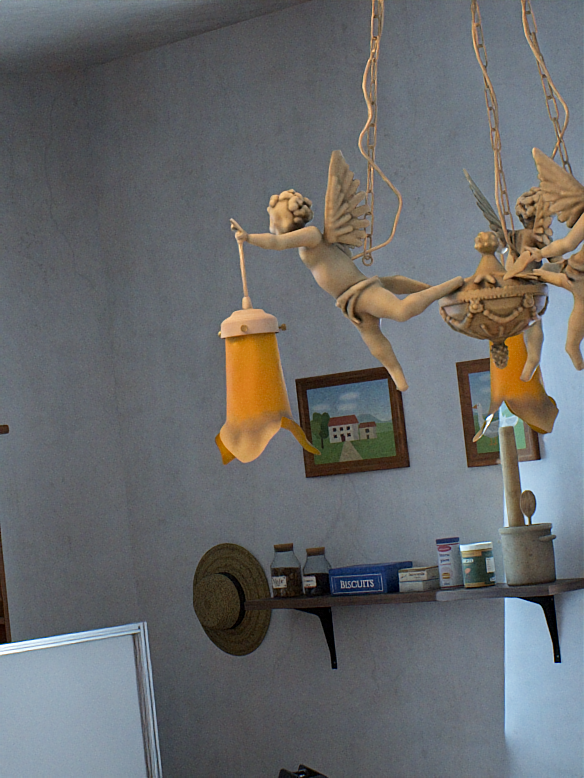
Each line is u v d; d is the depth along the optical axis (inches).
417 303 102.86
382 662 272.62
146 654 264.19
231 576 288.55
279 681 284.87
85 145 310.63
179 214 298.78
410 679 269.41
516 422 257.95
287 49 285.07
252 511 288.63
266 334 100.49
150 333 302.54
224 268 292.69
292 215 104.43
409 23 270.72
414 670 268.99
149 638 302.11
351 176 103.15
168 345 300.03
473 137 263.57
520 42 258.74
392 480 271.89
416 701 268.69
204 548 294.79
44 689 253.23
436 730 266.40
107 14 264.59
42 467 295.90
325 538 279.57
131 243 305.38
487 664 261.08
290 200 104.43
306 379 280.87
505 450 253.10
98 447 303.44
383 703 272.41
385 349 104.42
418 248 269.40
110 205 308.47
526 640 257.08
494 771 260.04
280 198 104.76
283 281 285.17
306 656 281.61
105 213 309.18
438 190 267.28
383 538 272.79
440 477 266.56
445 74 266.67
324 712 279.30
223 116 293.10
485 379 261.24
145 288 303.32
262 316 100.47
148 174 303.13
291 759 283.21
